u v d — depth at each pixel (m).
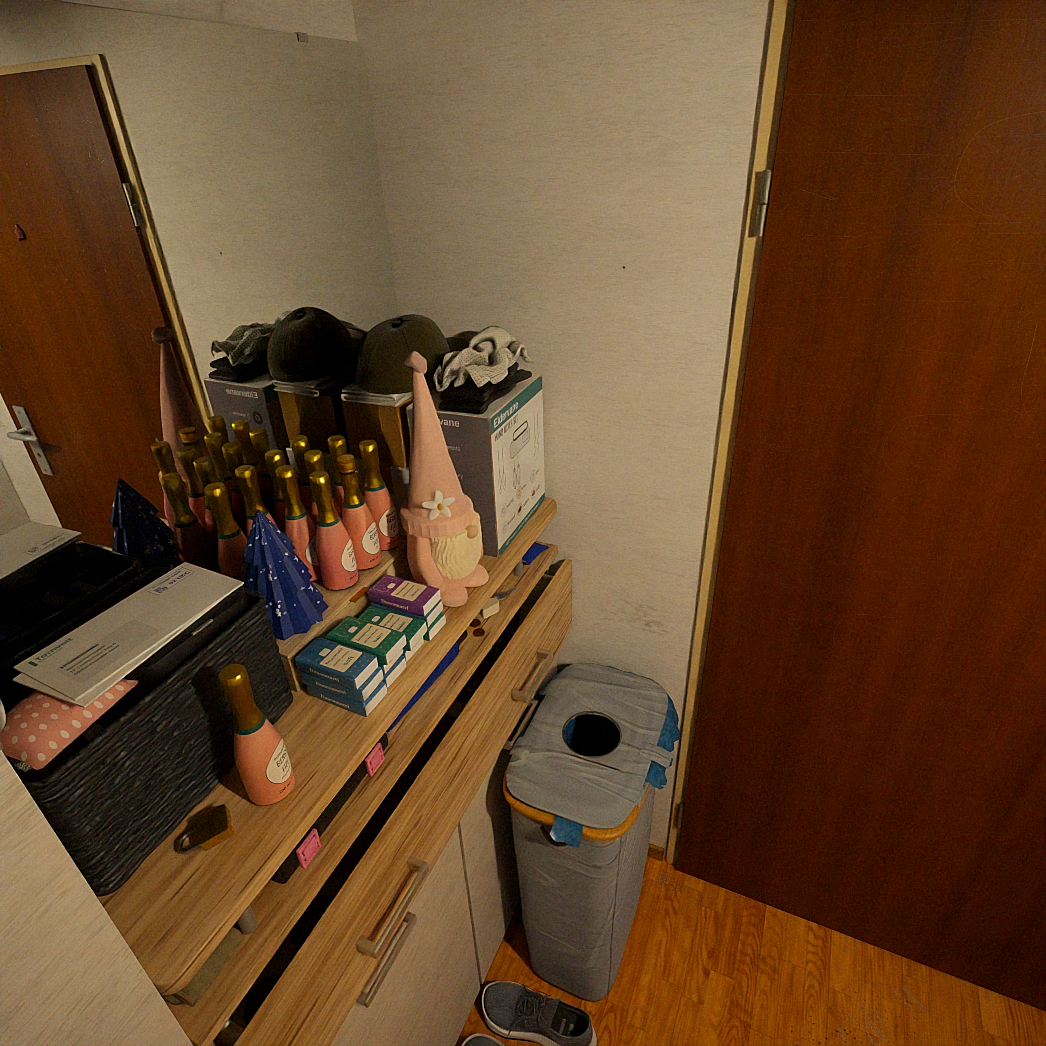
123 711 0.755
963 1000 1.574
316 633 0.984
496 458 1.163
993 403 0.996
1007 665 1.182
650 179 1.069
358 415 1.241
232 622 0.831
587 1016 1.486
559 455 1.396
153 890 0.721
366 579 1.087
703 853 1.784
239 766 0.772
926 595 1.182
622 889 1.381
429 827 1.050
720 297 1.111
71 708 0.678
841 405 1.088
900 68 0.859
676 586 1.432
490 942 1.592
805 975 1.634
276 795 0.801
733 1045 1.516
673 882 1.847
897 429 1.070
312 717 0.928
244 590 0.875
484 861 1.444
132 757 0.710
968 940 1.535
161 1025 0.650
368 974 0.949
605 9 0.984
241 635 0.830
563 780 1.293
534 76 1.068
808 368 1.082
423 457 1.024
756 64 0.941
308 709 0.941
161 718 0.734
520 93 1.088
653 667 1.572
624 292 1.174
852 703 1.357
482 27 1.065
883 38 0.852
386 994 1.110
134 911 0.702
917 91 0.863
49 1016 0.534
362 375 1.184
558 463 1.407
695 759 1.625
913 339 1.000
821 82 0.900
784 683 1.404
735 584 1.338
